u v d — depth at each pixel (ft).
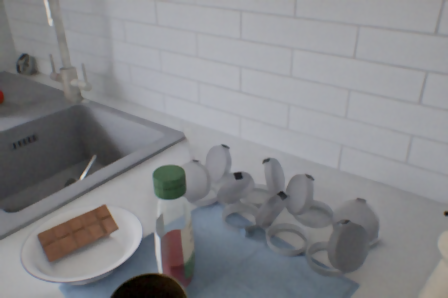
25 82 4.602
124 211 2.335
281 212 2.530
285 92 2.957
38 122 3.769
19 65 4.969
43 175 3.955
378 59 2.468
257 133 3.268
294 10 2.667
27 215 2.492
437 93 2.342
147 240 2.319
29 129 3.717
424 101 2.403
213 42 3.174
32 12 4.539
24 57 4.962
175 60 3.499
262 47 2.924
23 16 4.684
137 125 3.612
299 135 3.031
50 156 3.961
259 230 2.382
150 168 3.006
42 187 3.881
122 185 2.816
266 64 2.961
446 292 1.714
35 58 4.892
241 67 3.112
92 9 3.903
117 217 2.336
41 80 4.743
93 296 1.977
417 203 2.591
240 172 2.363
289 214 2.512
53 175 4.030
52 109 3.917
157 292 1.844
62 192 2.701
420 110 2.437
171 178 1.746
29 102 4.107
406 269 2.105
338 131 2.824
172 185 1.743
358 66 2.558
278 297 1.957
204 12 3.112
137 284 1.808
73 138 4.113
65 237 2.196
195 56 3.349
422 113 2.436
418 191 2.645
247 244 2.279
